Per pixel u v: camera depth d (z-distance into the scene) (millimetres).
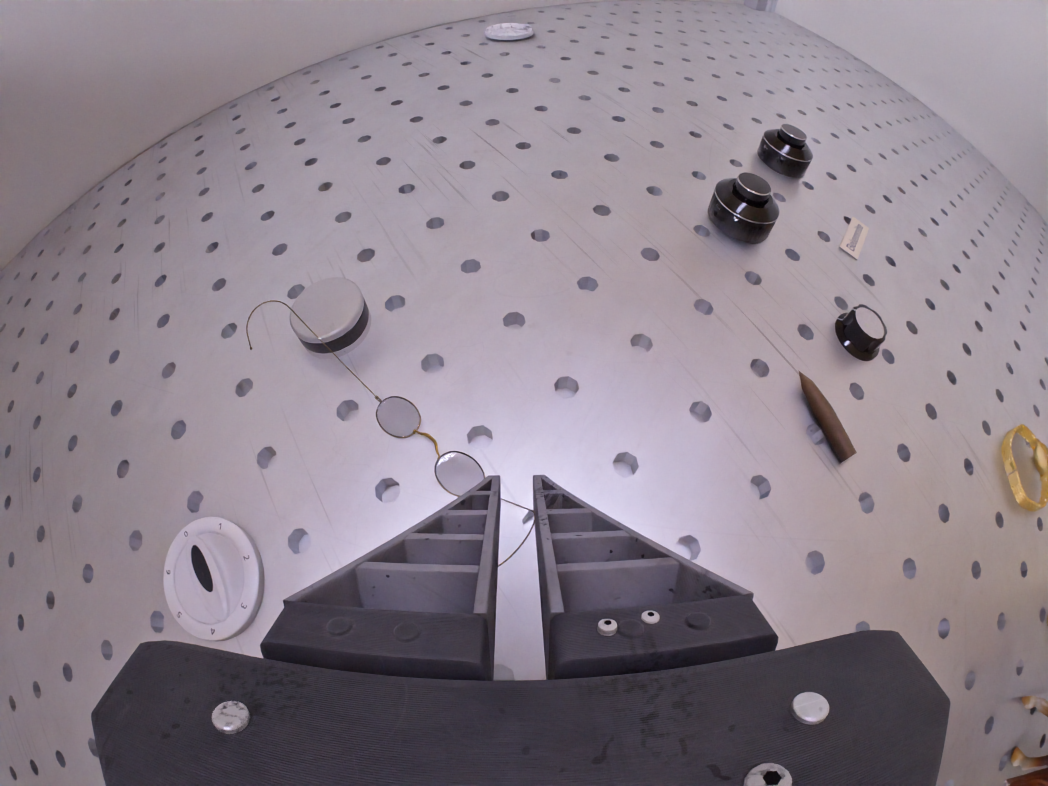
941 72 447
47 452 214
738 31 552
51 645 155
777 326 256
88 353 252
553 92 384
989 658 151
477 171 319
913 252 300
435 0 463
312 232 293
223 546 191
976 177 409
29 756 109
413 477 214
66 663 153
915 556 188
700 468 216
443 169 322
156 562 189
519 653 179
